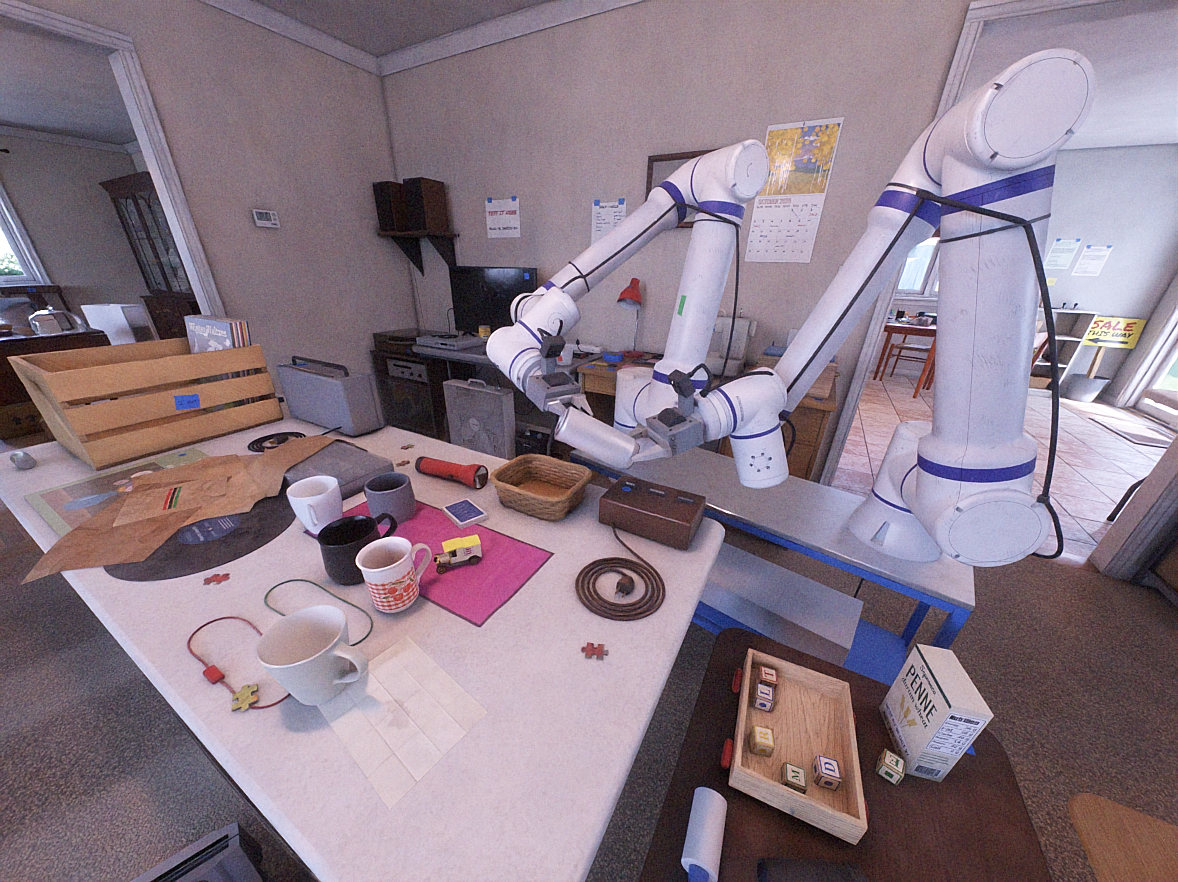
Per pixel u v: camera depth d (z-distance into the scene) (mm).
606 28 1968
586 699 499
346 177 2639
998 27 1431
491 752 442
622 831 963
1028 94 475
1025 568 1860
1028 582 1774
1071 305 4384
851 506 1135
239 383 1215
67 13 1581
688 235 2145
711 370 1974
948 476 697
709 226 979
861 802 609
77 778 1028
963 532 700
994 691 1302
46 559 708
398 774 420
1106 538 1852
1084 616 1598
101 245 4636
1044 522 656
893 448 917
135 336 4114
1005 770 717
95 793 1000
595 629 596
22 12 1489
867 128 1662
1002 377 612
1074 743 1156
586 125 2181
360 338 2984
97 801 985
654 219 1048
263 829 948
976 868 596
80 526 782
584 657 553
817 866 563
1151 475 1705
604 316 2554
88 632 1436
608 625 603
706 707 817
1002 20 1391
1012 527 674
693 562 736
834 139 1723
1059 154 4029
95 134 4180
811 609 1191
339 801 397
